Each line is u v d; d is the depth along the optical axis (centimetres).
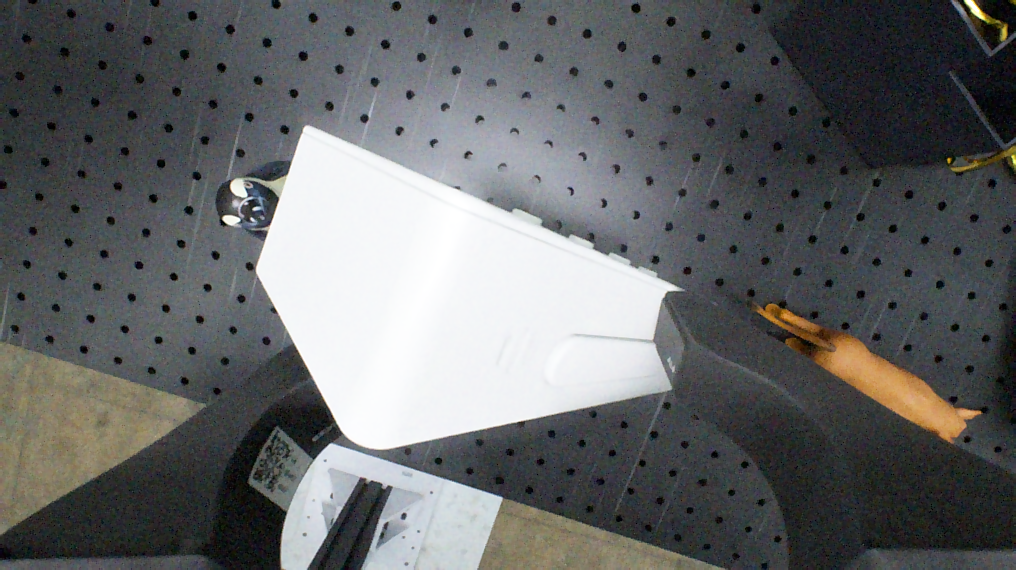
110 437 116.8
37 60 25.5
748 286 27.4
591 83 25.6
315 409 8.7
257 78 25.8
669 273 27.3
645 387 12.5
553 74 25.5
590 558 122.2
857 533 5.4
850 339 22.4
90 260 27.2
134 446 117.2
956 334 27.9
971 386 28.4
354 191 6.5
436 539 68.6
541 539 121.3
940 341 28.0
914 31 18.8
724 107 25.8
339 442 29.1
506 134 26.0
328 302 6.4
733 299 27.6
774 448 7.9
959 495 5.7
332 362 5.9
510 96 25.7
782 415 7.6
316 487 66.2
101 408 115.5
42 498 119.5
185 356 28.2
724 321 9.3
